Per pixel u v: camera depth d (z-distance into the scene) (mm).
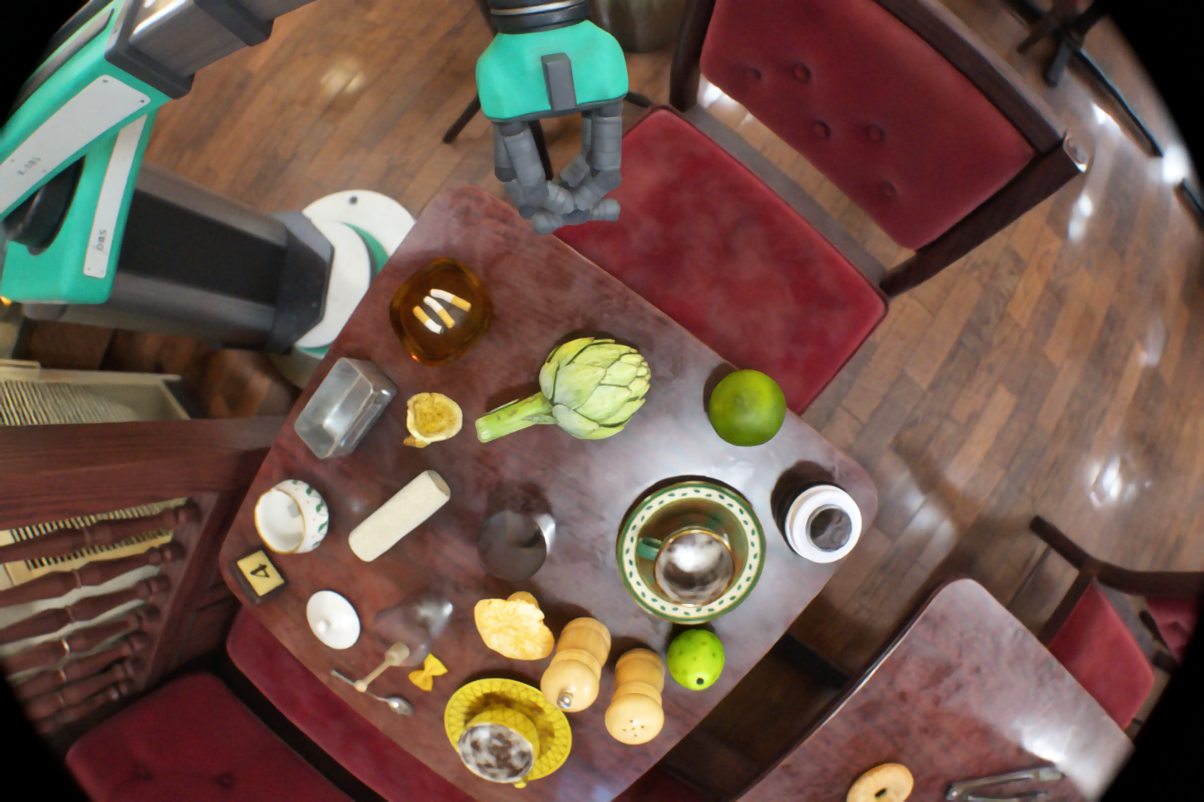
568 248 594
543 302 597
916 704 545
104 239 453
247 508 642
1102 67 1038
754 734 1188
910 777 524
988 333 1127
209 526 699
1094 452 1080
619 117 340
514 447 600
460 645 608
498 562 602
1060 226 1092
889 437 1160
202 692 799
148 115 467
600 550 590
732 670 573
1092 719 501
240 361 1344
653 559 520
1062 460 1096
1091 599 752
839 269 788
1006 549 1116
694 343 579
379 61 1304
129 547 757
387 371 617
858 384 1169
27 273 419
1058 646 760
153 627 706
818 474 564
